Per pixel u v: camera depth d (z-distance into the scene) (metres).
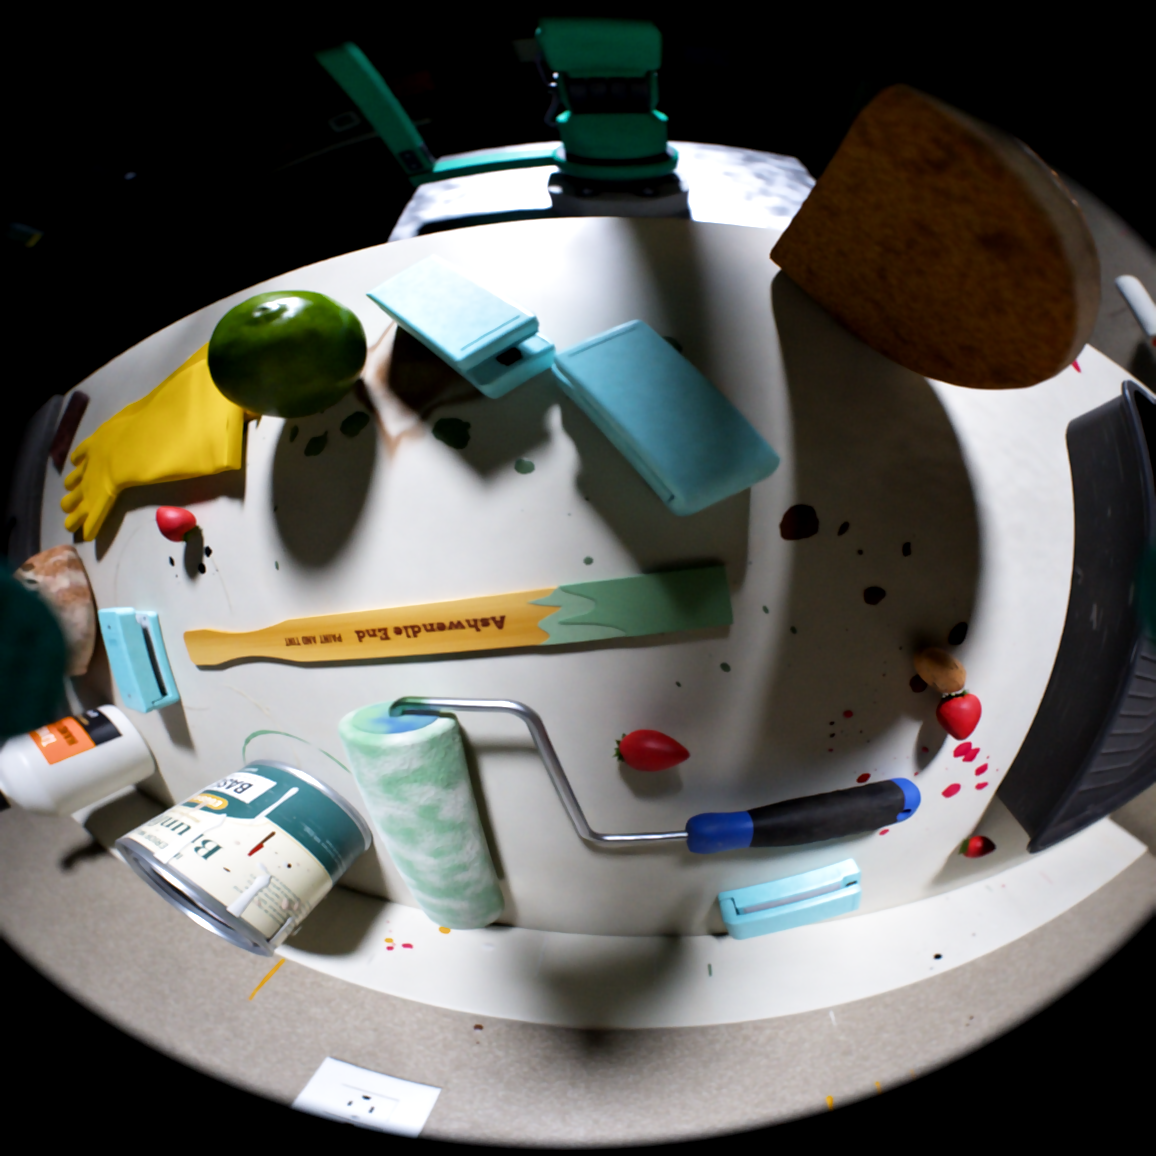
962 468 0.134
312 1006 0.079
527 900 0.192
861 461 0.142
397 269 0.154
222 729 0.204
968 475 0.134
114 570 0.205
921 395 0.132
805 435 0.144
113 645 0.172
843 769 0.158
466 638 0.167
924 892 0.159
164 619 0.200
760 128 0.369
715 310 0.140
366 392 0.164
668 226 0.134
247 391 0.113
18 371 0.631
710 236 0.132
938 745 0.150
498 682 0.172
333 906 0.189
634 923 0.187
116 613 0.167
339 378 0.132
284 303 0.096
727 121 0.369
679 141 0.543
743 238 0.130
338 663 0.182
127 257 0.833
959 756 0.148
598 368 0.118
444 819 0.140
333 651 0.177
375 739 0.131
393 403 0.163
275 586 0.182
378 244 1.000
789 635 0.155
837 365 0.137
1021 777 0.128
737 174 0.252
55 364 0.797
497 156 0.211
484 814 0.184
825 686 0.155
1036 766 0.119
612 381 0.118
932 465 0.137
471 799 0.157
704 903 0.178
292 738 0.194
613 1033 0.090
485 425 0.160
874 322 0.105
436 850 0.138
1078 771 0.083
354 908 0.193
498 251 0.147
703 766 0.166
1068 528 0.125
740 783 0.165
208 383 0.158
